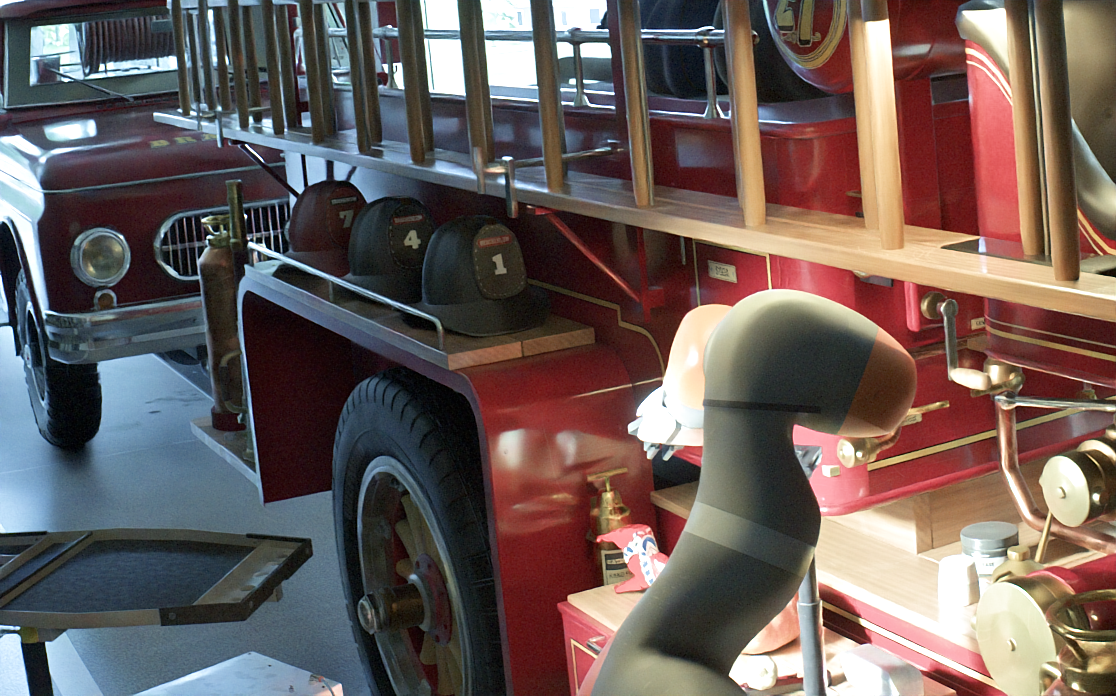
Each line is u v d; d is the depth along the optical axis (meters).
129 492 6.690
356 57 3.984
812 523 1.853
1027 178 2.137
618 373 3.380
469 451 3.629
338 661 4.884
